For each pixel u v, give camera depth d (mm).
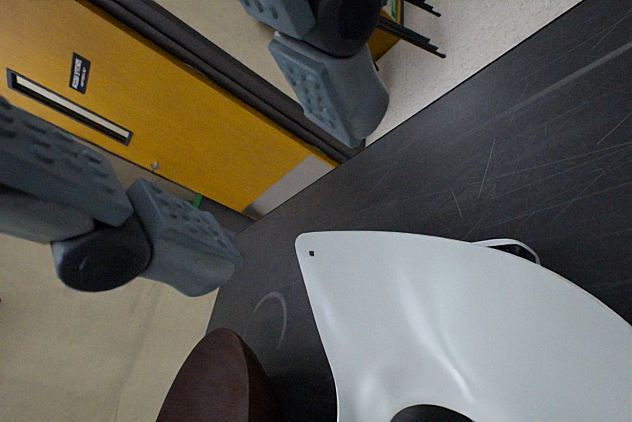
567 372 87
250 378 204
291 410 235
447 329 137
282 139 1982
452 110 233
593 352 79
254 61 1777
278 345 285
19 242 941
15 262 921
